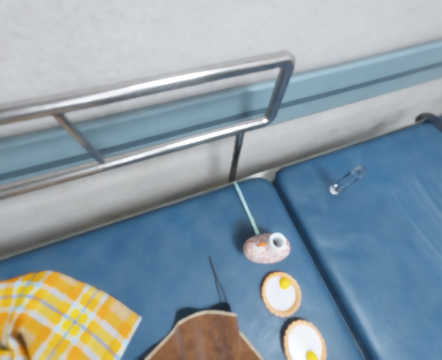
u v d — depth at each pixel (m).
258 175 0.579
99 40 0.282
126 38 0.291
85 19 0.259
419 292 0.393
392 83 0.624
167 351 0.329
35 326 0.339
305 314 0.367
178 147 0.363
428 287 0.398
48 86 0.308
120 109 0.385
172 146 0.359
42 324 0.341
